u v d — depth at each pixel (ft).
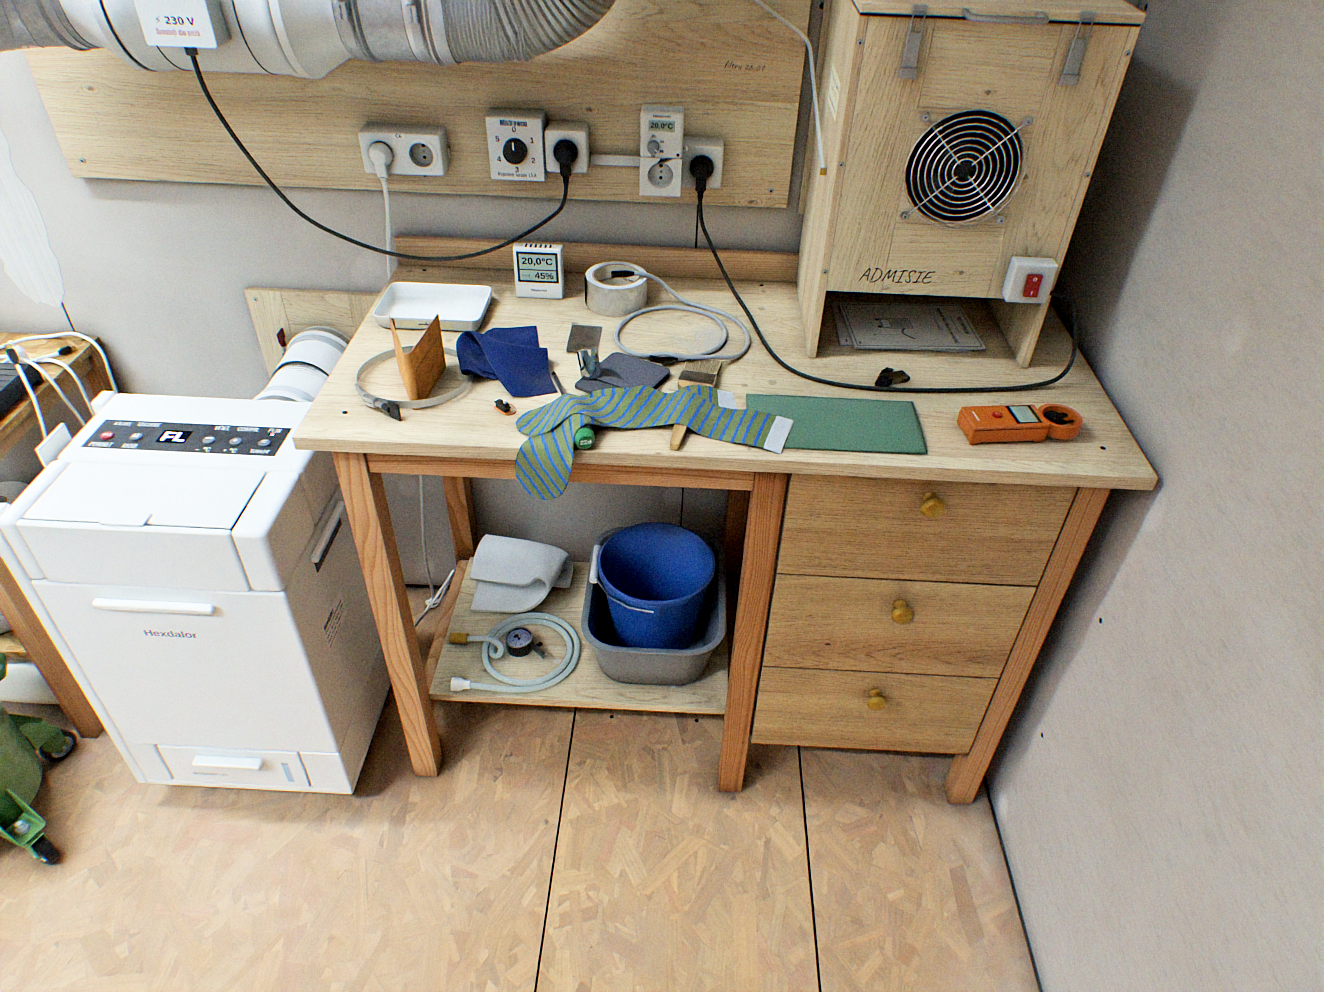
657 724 6.152
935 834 5.579
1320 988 2.842
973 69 3.679
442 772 5.816
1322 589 2.917
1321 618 2.915
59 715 6.068
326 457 4.749
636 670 5.527
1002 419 4.012
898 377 4.379
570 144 4.625
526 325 4.744
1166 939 3.711
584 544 6.731
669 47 4.480
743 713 5.243
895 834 5.572
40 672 5.510
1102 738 4.335
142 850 5.350
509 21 3.840
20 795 5.180
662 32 4.438
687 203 4.981
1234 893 3.288
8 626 5.491
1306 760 2.952
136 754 5.226
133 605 4.346
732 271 5.191
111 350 5.813
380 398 4.070
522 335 4.654
